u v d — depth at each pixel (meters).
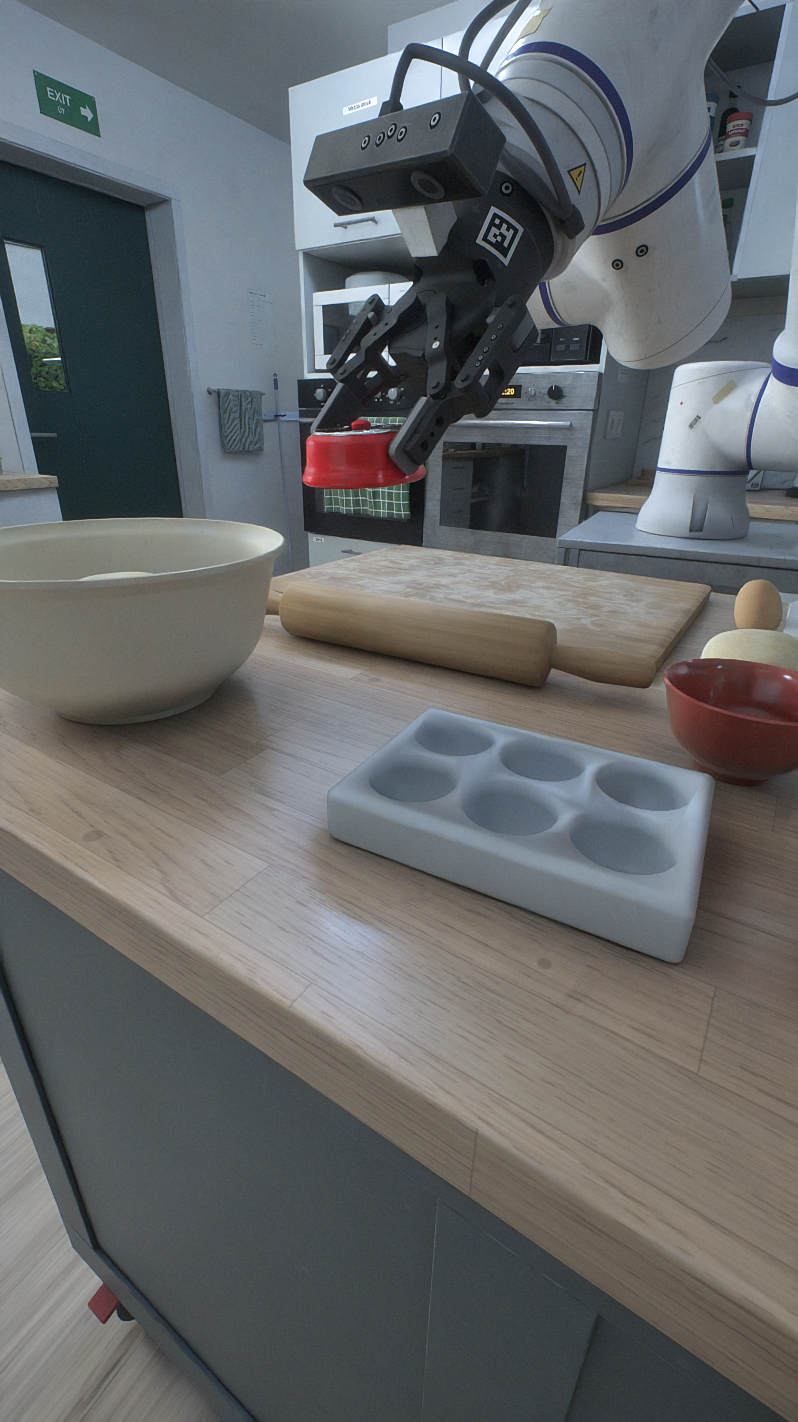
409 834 0.284
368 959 0.244
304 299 2.340
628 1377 0.243
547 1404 0.273
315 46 2.524
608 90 0.332
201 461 3.423
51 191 2.673
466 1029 0.217
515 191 0.342
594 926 0.252
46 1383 0.763
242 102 2.978
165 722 0.432
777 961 0.247
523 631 0.481
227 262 3.277
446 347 0.347
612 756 0.337
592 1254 0.177
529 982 0.235
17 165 2.549
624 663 0.457
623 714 0.457
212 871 0.290
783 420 0.971
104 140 2.639
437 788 0.333
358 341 0.411
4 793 0.348
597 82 0.330
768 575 0.974
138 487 3.348
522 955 0.247
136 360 3.170
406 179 0.306
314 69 2.688
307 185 0.351
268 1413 0.562
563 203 0.339
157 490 3.449
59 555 0.508
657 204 0.403
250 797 0.348
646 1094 0.197
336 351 0.414
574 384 1.892
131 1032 0.415
